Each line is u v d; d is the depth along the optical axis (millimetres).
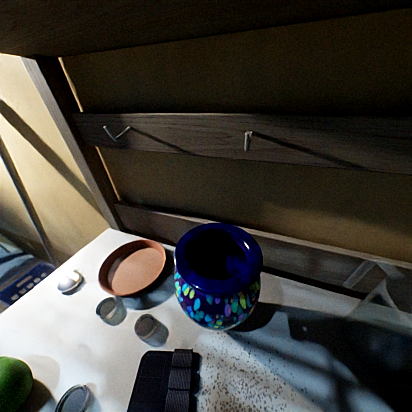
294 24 191
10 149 570
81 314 336
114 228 548
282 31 198
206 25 183
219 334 303
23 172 637
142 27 184
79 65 309
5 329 317
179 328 312
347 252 318
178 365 264
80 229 776
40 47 244
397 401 233
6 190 808
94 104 348
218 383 251
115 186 489
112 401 239
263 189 329
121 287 376
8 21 162
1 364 233
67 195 624
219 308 192
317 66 205
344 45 188
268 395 240
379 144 204
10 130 505
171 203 448
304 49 200
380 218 285
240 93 249
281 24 186
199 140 281
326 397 237
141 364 269
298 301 348
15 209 931
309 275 382
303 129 221
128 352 284
